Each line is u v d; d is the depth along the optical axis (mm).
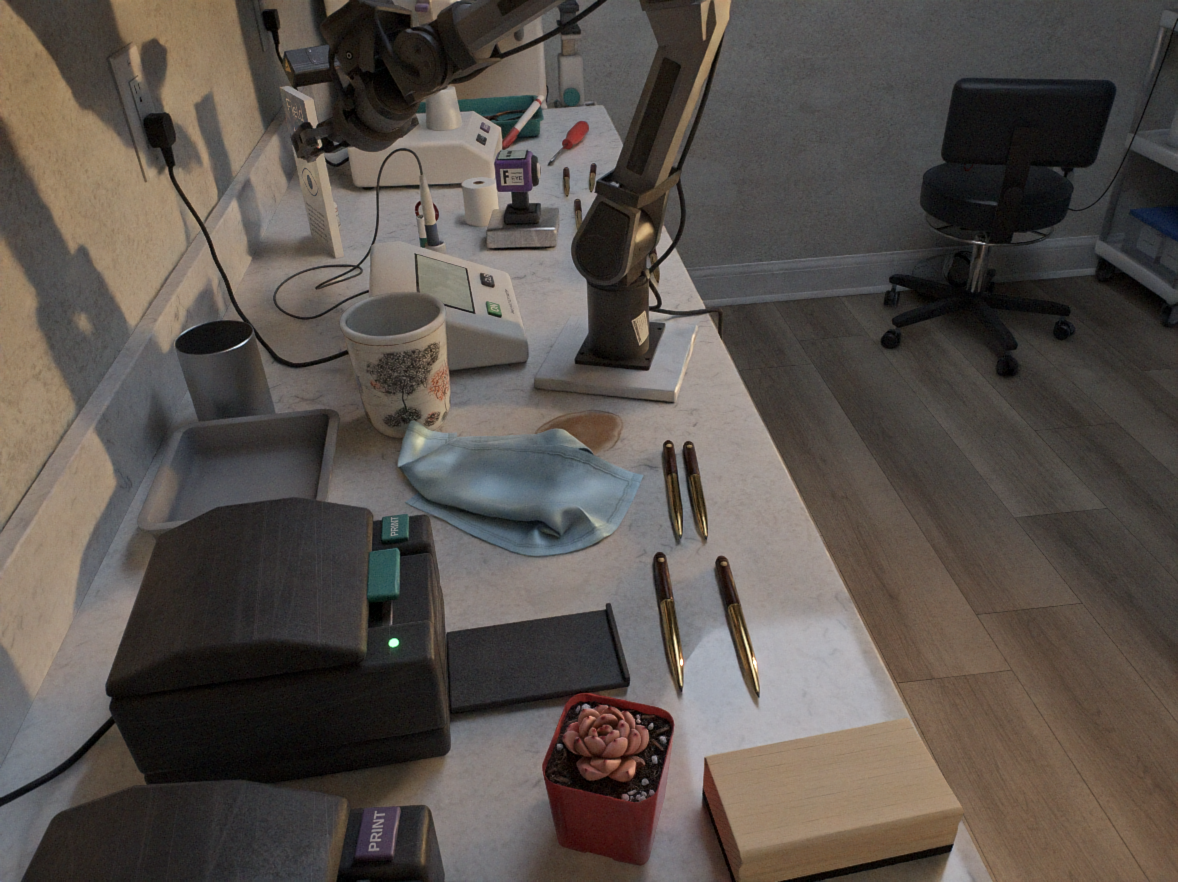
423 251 1079
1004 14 2729
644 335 954
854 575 2001
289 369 1006
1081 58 2825
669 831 529
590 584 704
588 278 906
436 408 872
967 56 2785
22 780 576
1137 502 2170
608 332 939
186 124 1117
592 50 2661
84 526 722
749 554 725
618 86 2724
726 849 506
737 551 729
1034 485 2239
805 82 2776
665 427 881
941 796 500
